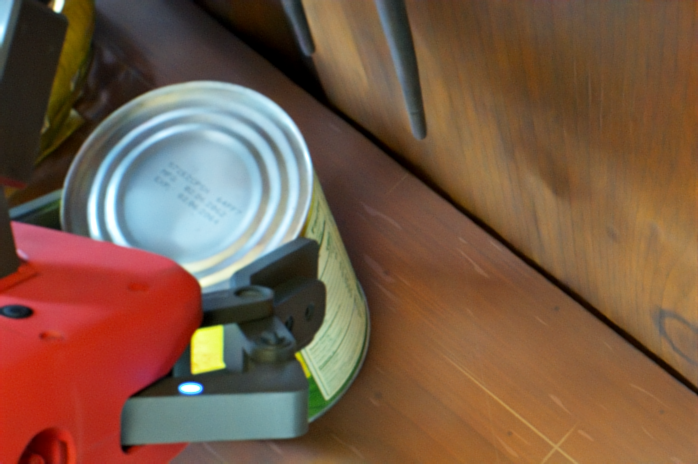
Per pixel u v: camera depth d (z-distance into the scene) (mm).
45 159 599
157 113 491
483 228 594
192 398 383
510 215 562
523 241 573
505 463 546
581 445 549
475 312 570
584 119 456
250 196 478
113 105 609
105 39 623
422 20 485
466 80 497
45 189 594
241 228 473
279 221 474
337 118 605
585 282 559
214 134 487
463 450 548
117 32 624
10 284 377
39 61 366
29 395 343
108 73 616
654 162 445
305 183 480
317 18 551
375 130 598
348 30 538
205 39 622
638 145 444
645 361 562
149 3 630
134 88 612
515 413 554
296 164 482
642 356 562
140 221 475
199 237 472
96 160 484
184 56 618
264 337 411
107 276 391
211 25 624
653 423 552
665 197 457
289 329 451
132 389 376
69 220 475
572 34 421
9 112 359
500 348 564
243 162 483
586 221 515
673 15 376
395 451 548
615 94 430
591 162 476
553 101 462
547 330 567
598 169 476
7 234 380
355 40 540
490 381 559
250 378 397
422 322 569
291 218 474
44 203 476
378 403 556
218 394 386
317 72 607
